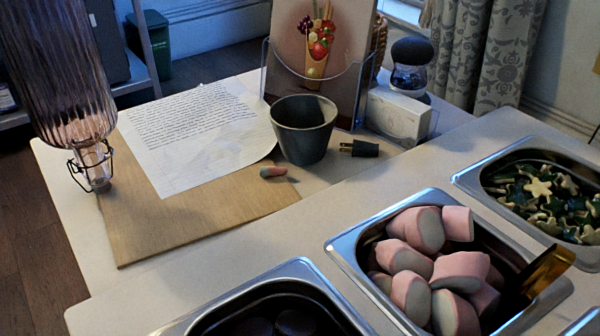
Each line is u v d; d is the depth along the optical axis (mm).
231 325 435
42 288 1449
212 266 458
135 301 428
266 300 446
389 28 2370
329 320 431
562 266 384
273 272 445
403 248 451
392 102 614
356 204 521
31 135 2118
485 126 635
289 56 678
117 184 582
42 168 619
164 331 399
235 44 2837
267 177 585
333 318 426
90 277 474
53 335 1320
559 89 1645
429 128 667
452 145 603
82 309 423
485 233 485
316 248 472
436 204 514
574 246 460
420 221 458
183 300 428
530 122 640
